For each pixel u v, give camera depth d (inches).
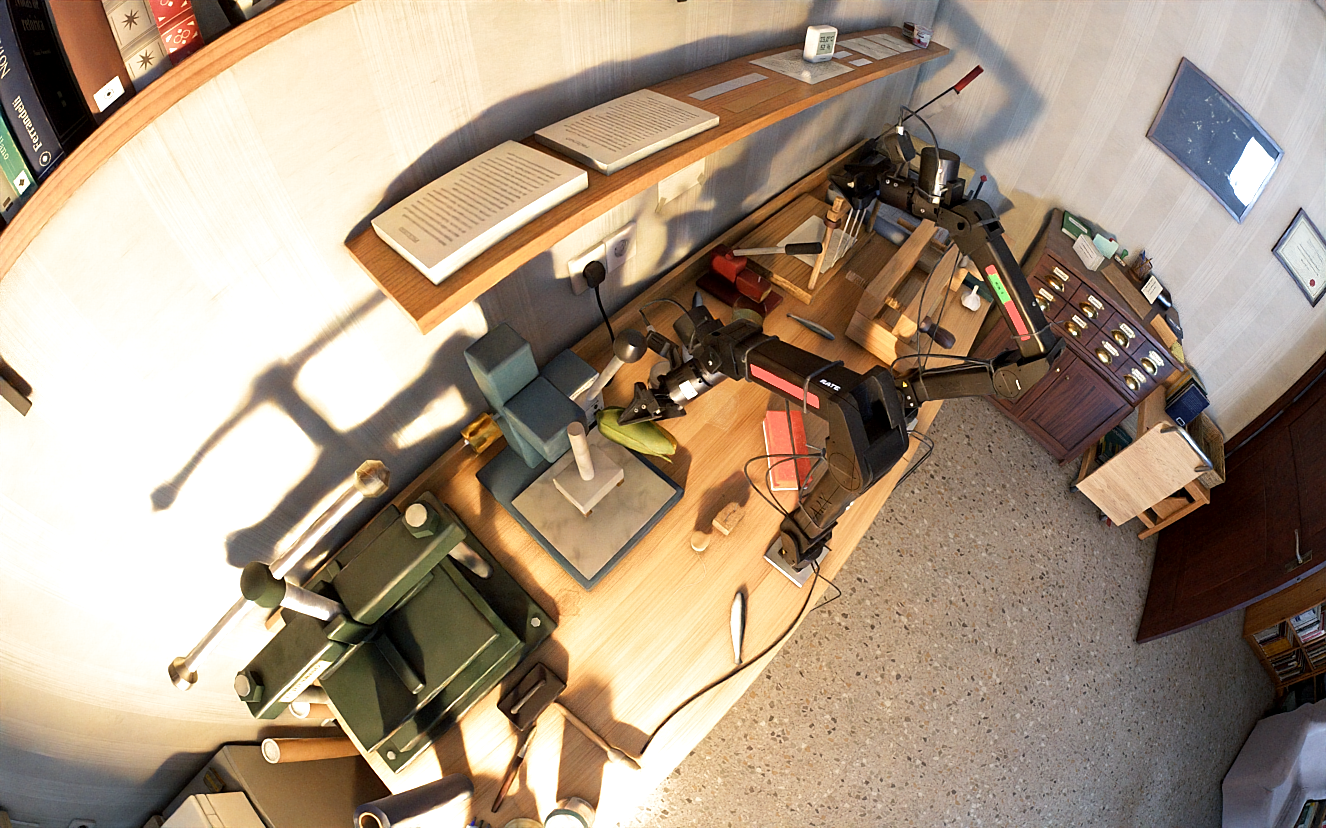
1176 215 41.89
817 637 61.30
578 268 34.04
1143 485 54.35
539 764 25.63
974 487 72.51
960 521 69.48
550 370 32.92
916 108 68.23
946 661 58.14
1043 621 59.57
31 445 8.35
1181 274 46.26
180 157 10.31
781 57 31.13
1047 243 53.78
